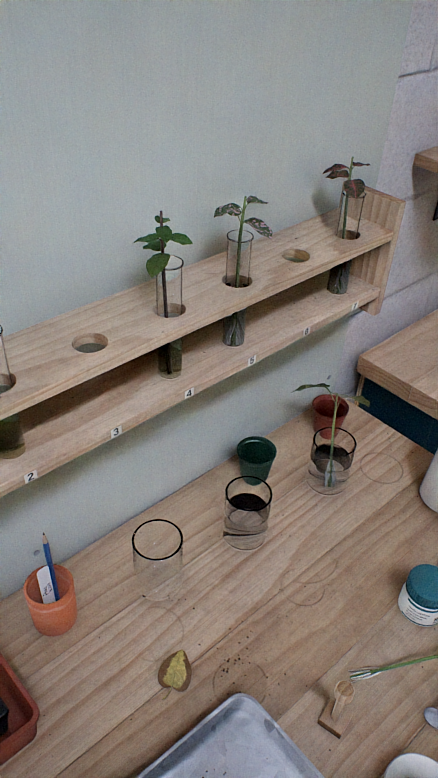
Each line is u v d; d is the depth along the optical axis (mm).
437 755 740
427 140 1052
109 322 690
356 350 1260
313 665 818
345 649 837
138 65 612
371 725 763
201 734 734
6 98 544
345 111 854
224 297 740
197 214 764
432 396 1159
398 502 1038
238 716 762
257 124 757
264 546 960
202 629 851
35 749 729
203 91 680
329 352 1160
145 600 882
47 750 728
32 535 853
